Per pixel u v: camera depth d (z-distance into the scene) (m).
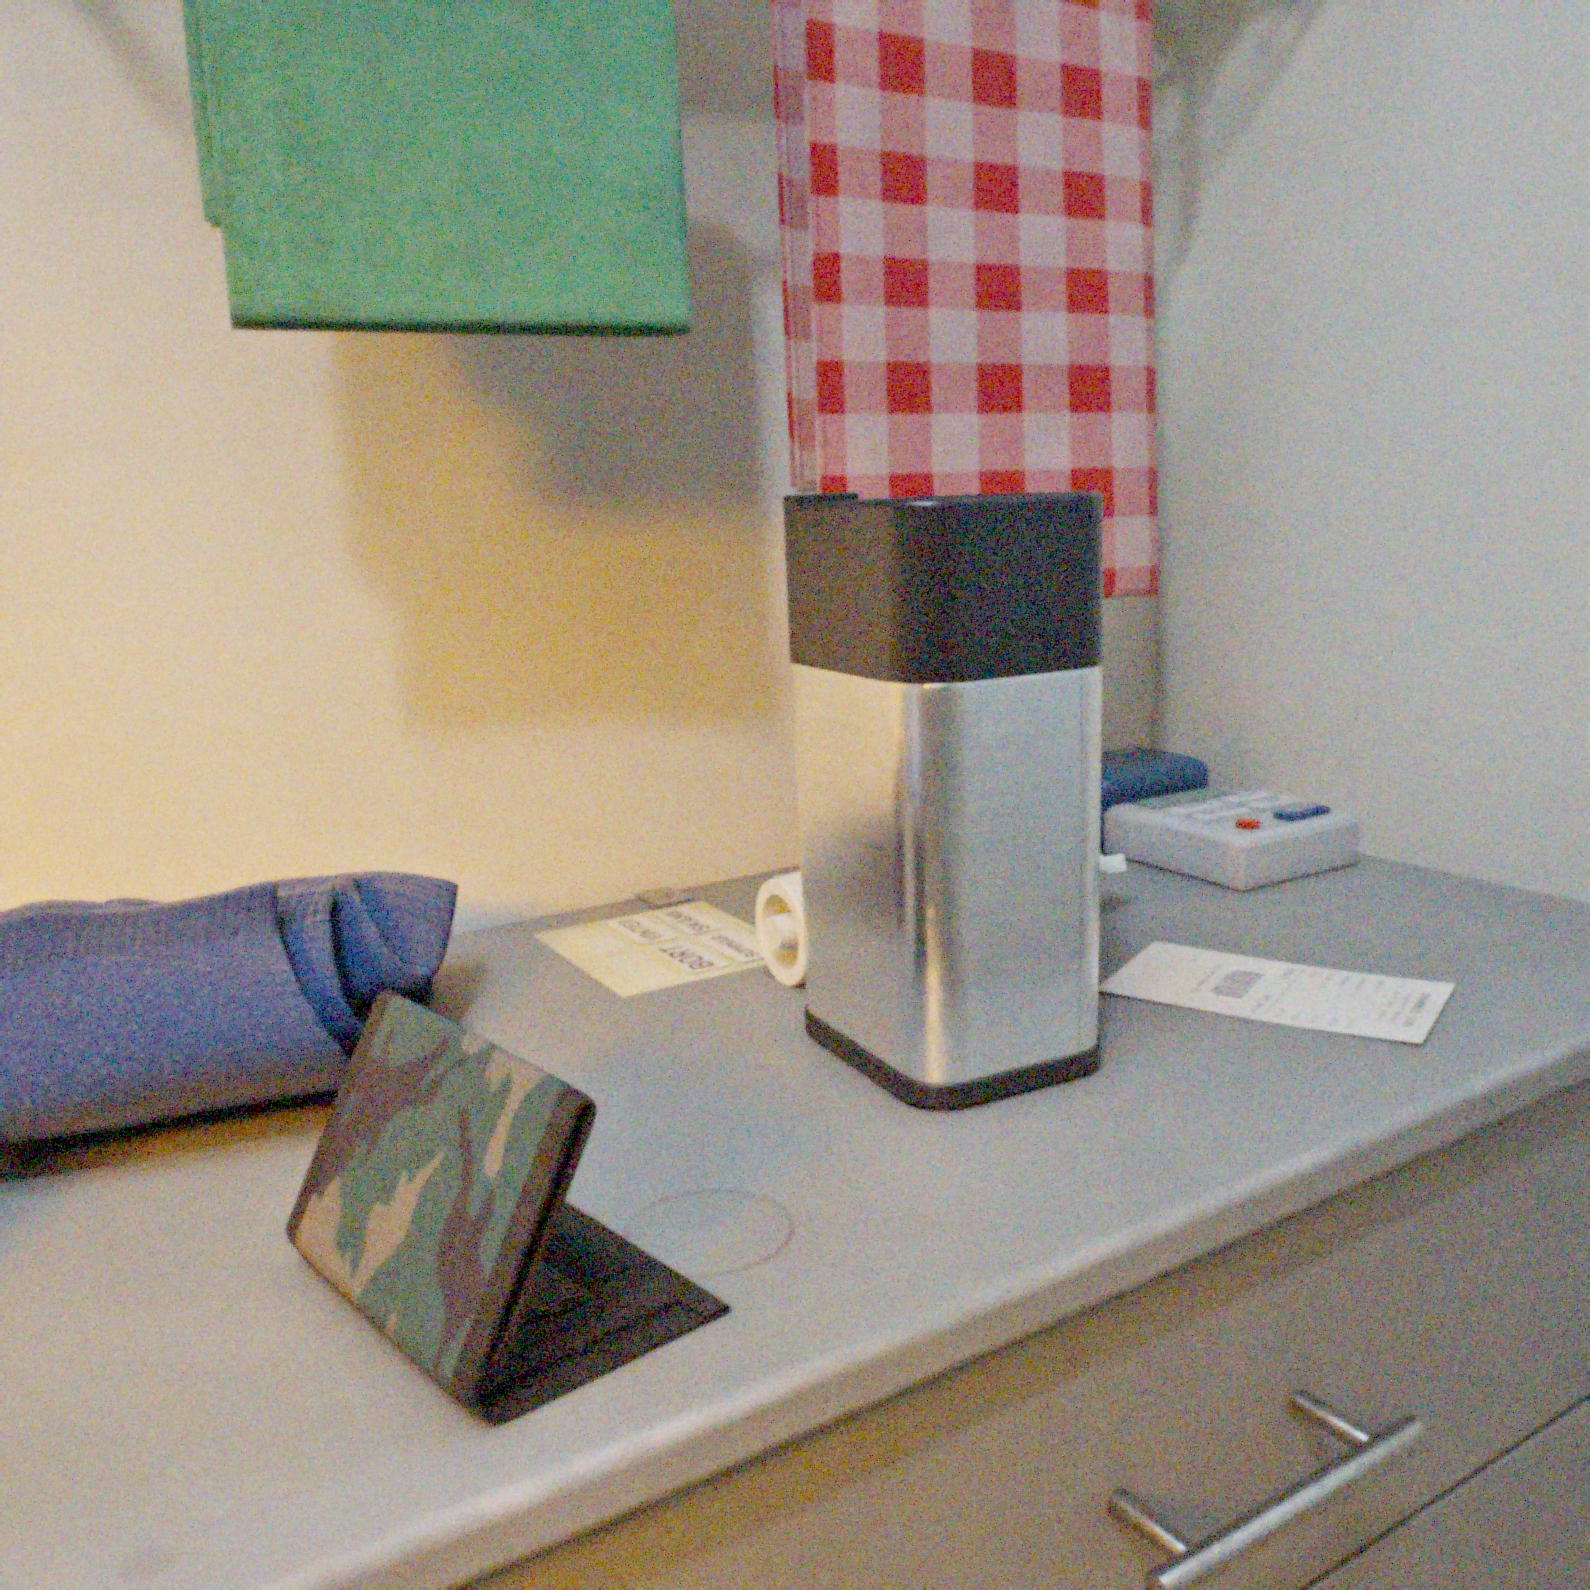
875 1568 0.439
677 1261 0.446
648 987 0.695
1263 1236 0.519
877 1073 0.567
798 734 0.594
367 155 0.558
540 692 0.809
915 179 0.697
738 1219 0.470
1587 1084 0.632
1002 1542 0.469
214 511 0.702
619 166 0.605
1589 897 0.811
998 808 0.528
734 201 0.826
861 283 0.689
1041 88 0.727
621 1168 0.509
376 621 0.753
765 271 0.844
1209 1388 0.516
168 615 0.698
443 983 0.714
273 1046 0.511
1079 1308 0.442
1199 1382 0.513
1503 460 0.817
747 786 0.892
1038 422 0.755
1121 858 0.778
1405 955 0.696
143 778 0.703
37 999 0.511
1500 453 0.818
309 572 0.731
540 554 0.796
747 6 0.812
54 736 0.678
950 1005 0.535
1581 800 0.807
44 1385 0.392
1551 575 0.803
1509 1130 0.601
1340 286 0.890
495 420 0.771
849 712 0.551
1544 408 0.792
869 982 0.566
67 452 0.663
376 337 0.730
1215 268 0.969
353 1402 0.380
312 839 0.752
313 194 0.549
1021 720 0.526
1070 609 0.527
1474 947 0.703
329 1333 0.413
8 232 0.636
